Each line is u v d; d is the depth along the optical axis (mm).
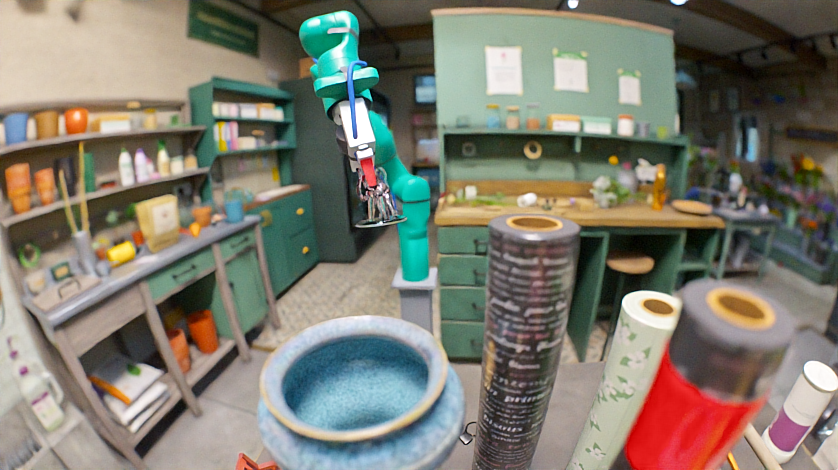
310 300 2588
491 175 1975
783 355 58
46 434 464
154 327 1070
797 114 2233
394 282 1003
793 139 2383
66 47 743
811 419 138
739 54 2342
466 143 1868
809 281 1865
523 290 202
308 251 3070
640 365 189
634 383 194
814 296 1588
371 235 3929
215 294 1617
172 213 1287
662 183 1426
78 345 671
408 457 149
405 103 5674
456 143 1912
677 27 2712
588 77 1691
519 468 262
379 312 2384
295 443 150
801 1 893
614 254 1647
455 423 176
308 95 2884
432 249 3767
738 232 2495
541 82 1752
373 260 3483
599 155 1797
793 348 1160
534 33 1660
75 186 919
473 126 1866
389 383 269
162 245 1259
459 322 1631
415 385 260
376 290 2757
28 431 486
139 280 1009
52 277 843
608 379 220
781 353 58
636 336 191
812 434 199
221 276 1565
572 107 1768
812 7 838
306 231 3028
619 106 1710
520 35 1678
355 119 391
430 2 3085
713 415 75
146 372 1077
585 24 1582
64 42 719
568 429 348
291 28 3001
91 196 986
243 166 2495
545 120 1821
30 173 707
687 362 88
